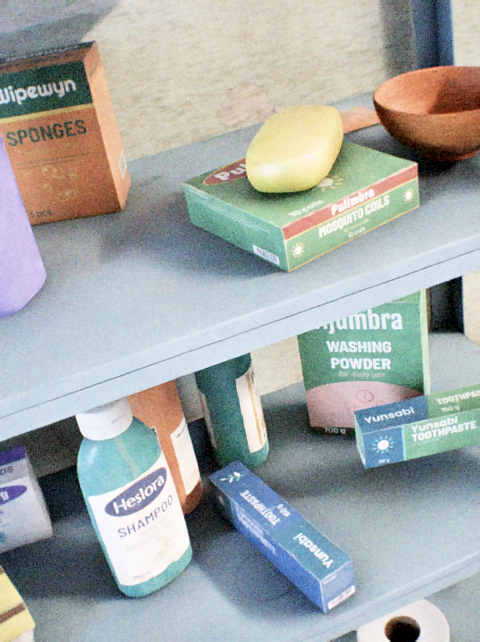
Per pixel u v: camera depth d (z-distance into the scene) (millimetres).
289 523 749
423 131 634
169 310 552
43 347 540
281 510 764
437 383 951
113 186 687
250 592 747
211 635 715
